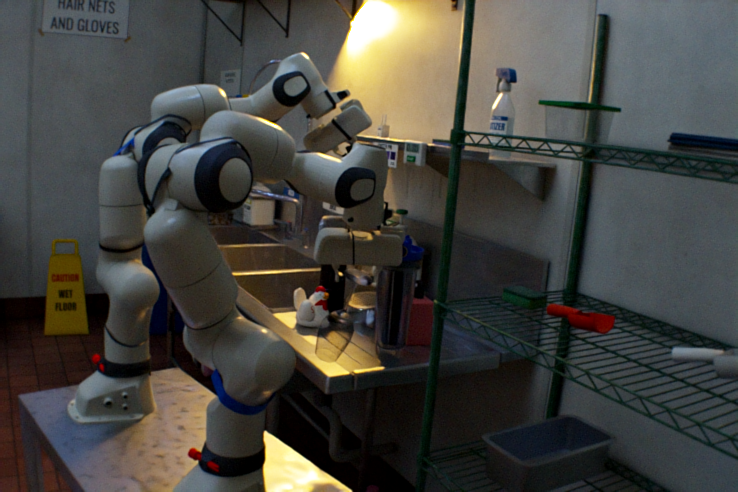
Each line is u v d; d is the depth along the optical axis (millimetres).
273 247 3119
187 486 1194
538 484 1481
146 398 1628
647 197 1594
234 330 1168
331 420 2459
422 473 1660
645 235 1603
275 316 2039
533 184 1870
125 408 1581
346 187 1357
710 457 1447
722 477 1418
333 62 2987
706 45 1425
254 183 3805
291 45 3381
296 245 3155
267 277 2587
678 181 1514
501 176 2055
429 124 2371
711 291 1447
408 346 1905
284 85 1726
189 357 4063
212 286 1080
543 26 1869
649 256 1595
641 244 1614
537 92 1905
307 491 1362
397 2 2520
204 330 1162
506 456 1477
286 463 1469
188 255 1039
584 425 1675
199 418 1645
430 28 2343
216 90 1614
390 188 2608
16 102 4142
